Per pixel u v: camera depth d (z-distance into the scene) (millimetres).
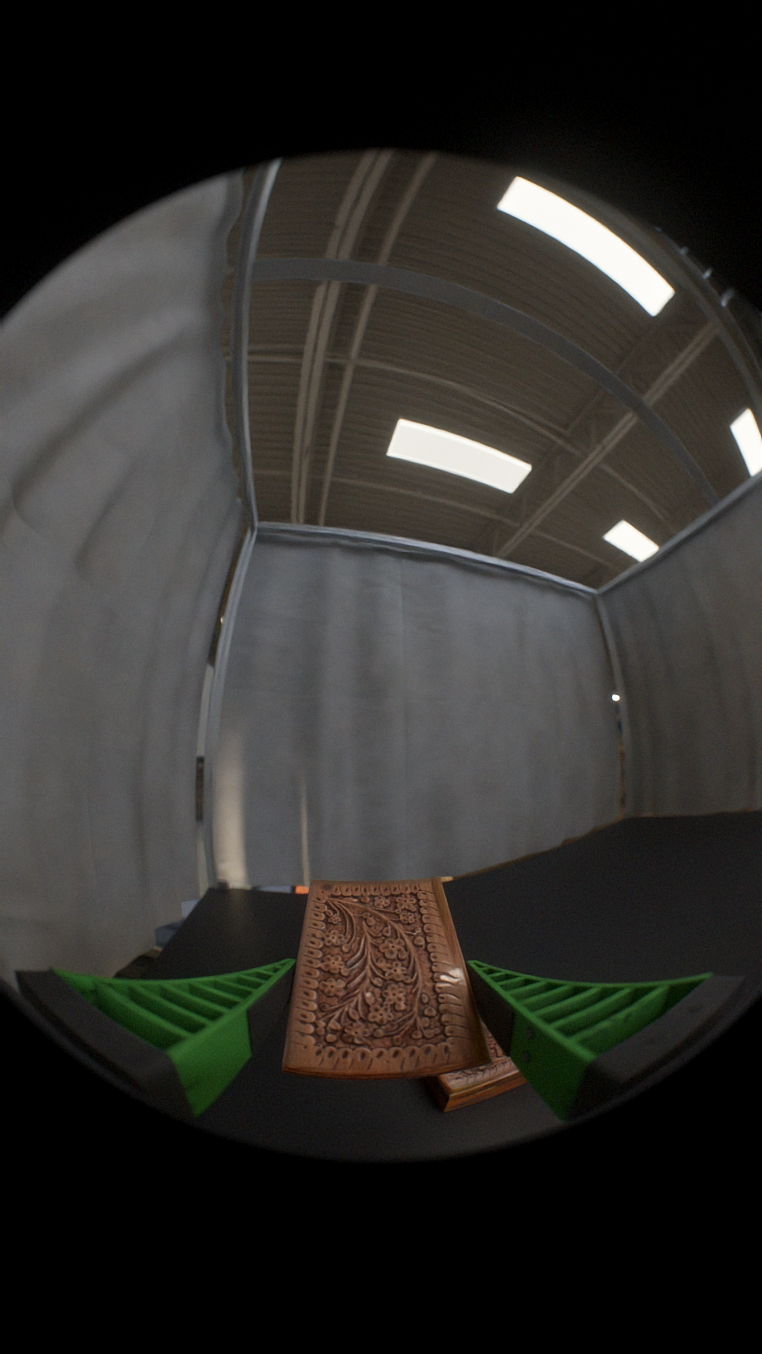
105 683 209
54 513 106
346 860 493
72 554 133
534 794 623
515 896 376
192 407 241
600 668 819
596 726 746
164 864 259
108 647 213
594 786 687
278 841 476
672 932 118
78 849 125
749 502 266
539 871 458
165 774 311
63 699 142
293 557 676
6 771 66
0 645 74
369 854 503
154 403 170
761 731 277
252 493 530
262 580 628
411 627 684
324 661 599
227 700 533
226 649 524
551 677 746
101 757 192
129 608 245
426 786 577
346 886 119
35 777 94
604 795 675
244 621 590
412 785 566
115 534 191
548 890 367
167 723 332
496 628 752
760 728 281
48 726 121
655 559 637
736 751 346
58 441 78
